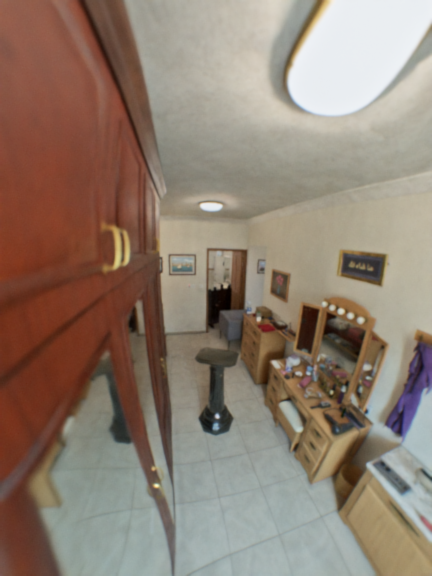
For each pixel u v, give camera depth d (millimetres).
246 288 4963
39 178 174
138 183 782
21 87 154
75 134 232
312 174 1432
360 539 1135
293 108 668
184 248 4449
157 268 1670
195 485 1613
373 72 410
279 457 1942
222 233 4554
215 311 5450
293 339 2656
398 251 1328
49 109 180
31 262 183
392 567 977
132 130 578
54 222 218
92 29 292
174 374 3403
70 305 282
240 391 3055
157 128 858
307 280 2568
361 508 1116
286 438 2195
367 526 1076
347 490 1381
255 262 4935
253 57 452
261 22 386
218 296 5397
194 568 1051
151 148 851
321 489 1531
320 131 813
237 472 1775
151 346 1160
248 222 4560
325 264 2213
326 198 2009
